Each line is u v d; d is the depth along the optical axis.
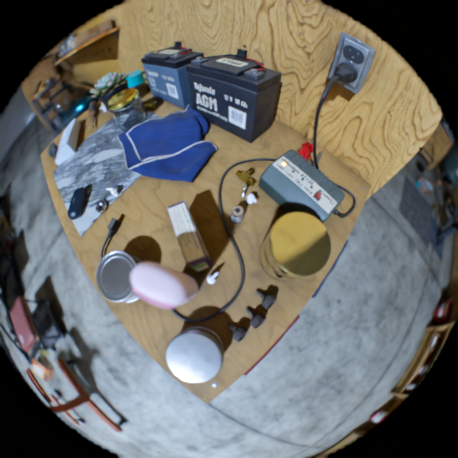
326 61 0.197
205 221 0.313
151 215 0.321
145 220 0.318
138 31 0.334
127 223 0.317
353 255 1.160
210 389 0.219
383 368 0.807
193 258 0.218
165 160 0.346
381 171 0.286
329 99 0.262
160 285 0.144
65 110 0.500
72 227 0.320
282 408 0.815
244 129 0.344
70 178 0.366
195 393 0.216
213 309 0.264
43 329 0.915
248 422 0.785
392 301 1.006
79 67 0.879
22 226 1.364
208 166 0.352
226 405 0.850
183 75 0.330
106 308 1.090
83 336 1.007
